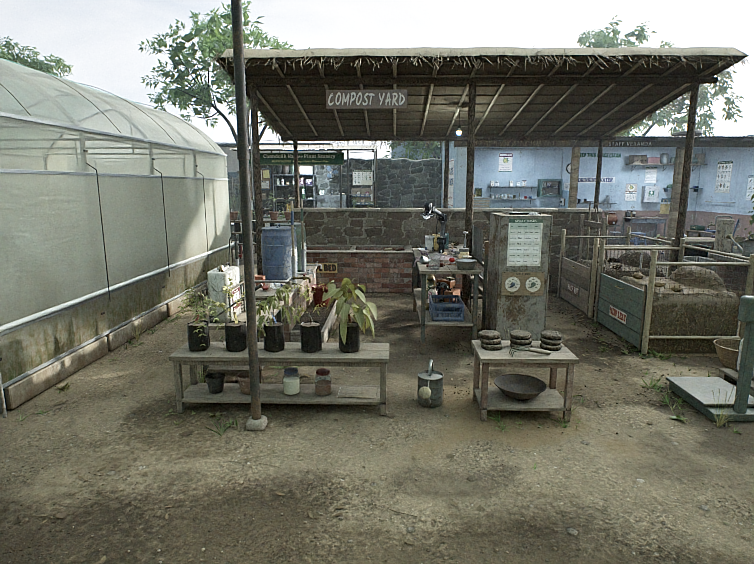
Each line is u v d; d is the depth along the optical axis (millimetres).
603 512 2433
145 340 5150
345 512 2435
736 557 2127
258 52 4978
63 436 3175
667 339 4736
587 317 6061
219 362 3424
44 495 2559
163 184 5917
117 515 2408
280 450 3009
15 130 3575
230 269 4019
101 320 4671
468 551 2176
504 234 4456
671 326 4711
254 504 2496
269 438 3150
